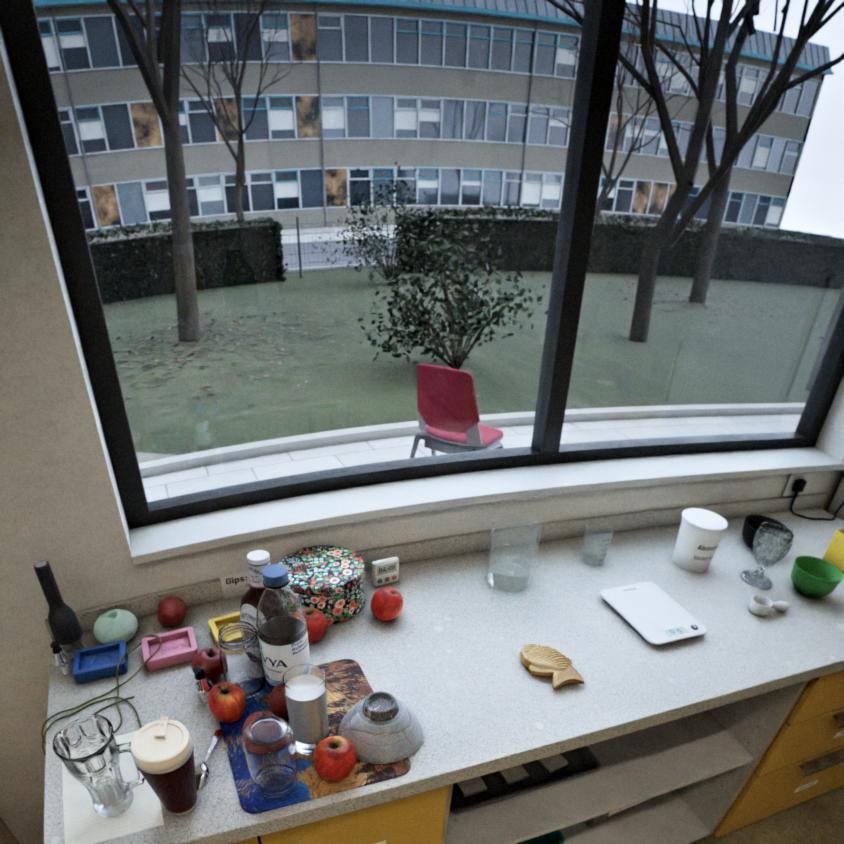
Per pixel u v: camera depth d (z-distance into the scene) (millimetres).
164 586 1381
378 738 1053
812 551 1602
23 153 750
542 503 1531
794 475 1691
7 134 727
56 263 885
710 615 1368
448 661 1255
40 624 1339
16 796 1672
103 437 1173
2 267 847
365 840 1178
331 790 1033
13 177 767
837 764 1785
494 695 1184
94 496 1180
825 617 1370
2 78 680
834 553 1522
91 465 1133
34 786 1669
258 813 1007
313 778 1051
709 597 1421
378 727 1050
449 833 1455
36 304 903
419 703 1173
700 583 1464
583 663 1246
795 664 1243
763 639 1305
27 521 1166
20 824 1753
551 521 1581
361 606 1375
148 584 1364
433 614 1368
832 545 1521
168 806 983
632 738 1647
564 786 1540
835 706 1475
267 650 1098
